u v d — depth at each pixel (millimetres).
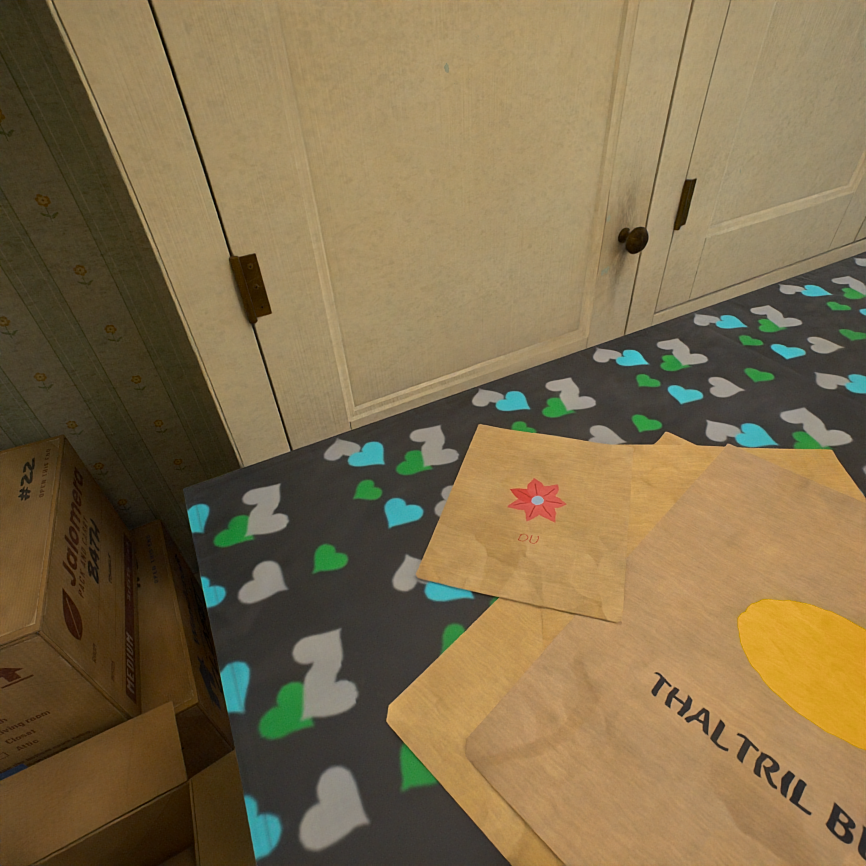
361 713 325
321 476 489
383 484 477
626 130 602
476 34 477
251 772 303
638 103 590
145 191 413
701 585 378
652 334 659
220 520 453
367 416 650
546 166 587
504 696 327
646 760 294
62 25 346
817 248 941
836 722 306
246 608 385
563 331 750
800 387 561
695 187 707
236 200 448
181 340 975
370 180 502
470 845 273
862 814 274
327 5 413
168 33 371
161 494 1132
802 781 285
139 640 891
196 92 396
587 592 377
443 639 360
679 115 626
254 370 541
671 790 283
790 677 326
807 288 736
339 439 529
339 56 435
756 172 764
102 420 985
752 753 295
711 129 664
